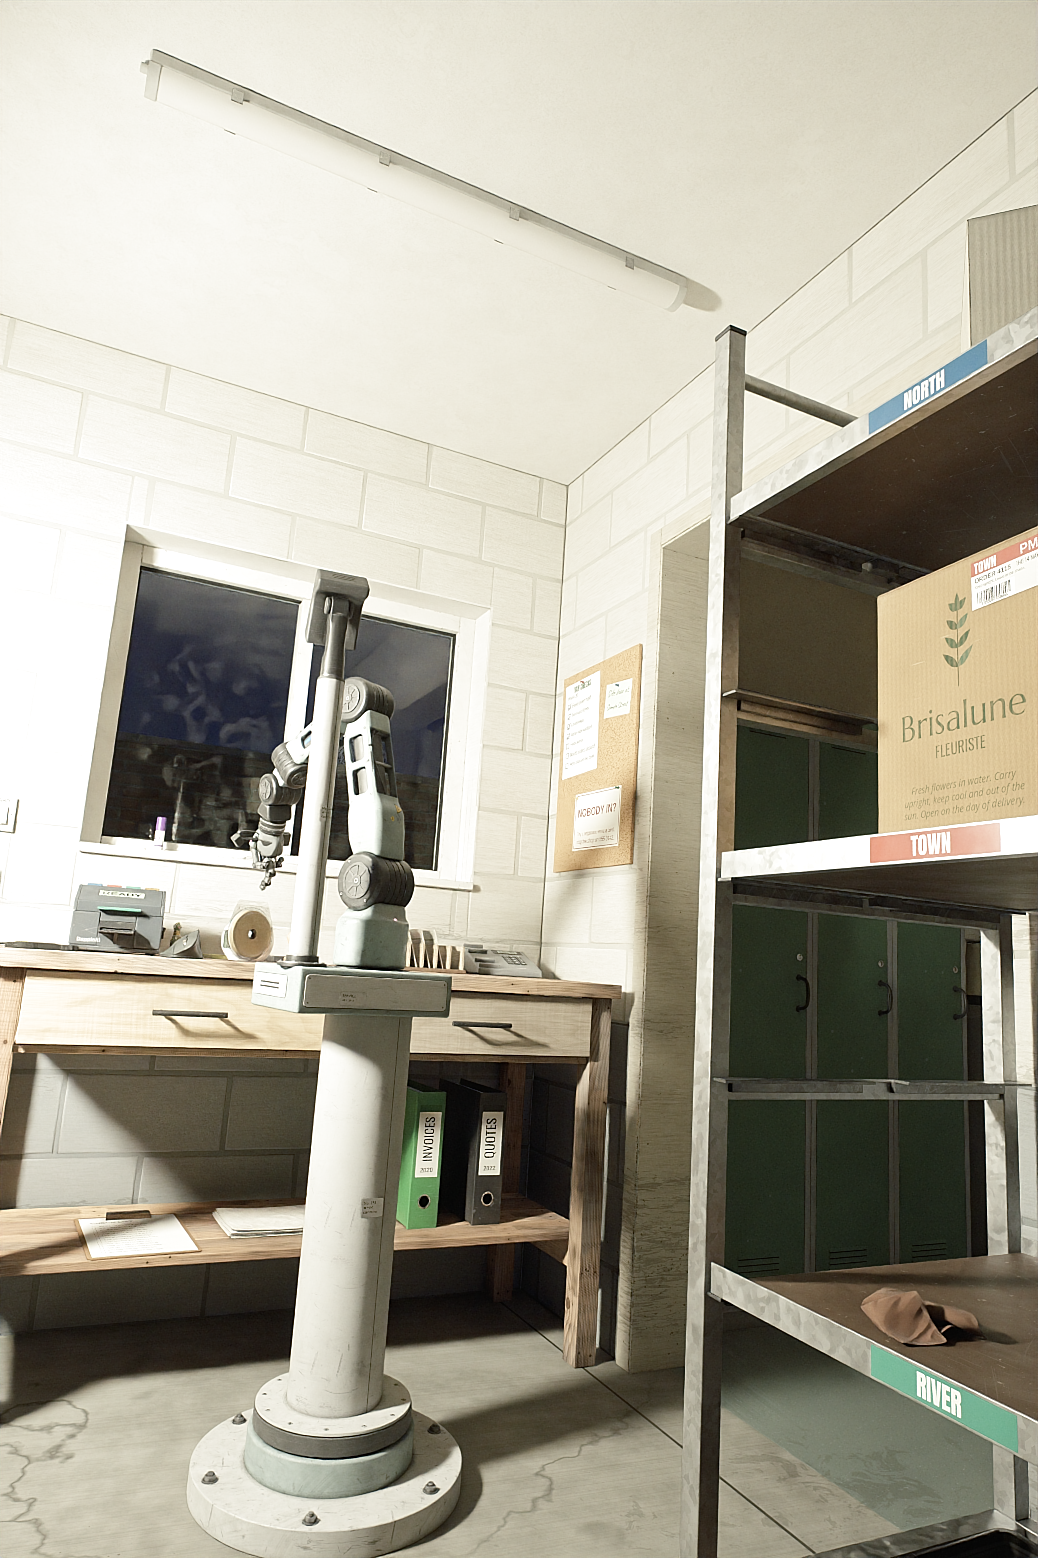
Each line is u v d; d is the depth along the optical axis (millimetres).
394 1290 2693
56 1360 2174
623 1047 2539
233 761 6356
